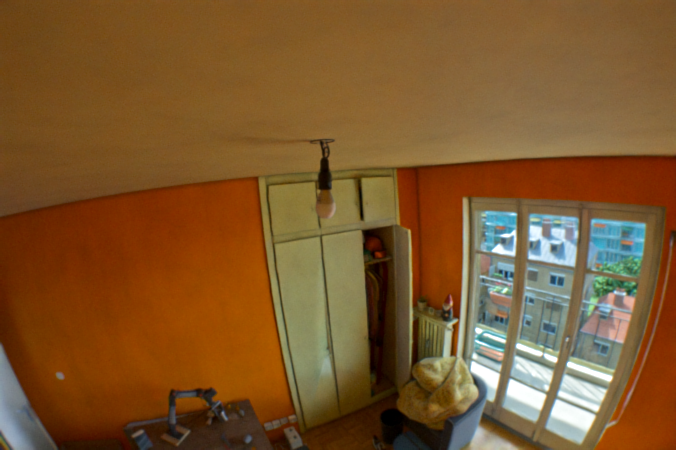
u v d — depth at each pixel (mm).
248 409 2133
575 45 174
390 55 246
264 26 174
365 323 2829
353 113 484
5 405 1009
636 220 1248
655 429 870
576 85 275
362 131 672
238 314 2247
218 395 2198
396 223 2901
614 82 232
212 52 198
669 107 250
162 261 1926
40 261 1407
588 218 1580
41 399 1333
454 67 273
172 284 1974
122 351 1780
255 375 2355
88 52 132
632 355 1246
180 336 2023
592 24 133
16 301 1275
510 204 2177
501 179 2105
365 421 2765
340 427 2699
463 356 2819
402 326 2847
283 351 2448
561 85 287
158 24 136
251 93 321
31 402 1265
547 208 1877
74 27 99
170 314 1977
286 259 2380
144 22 128
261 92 323
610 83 239
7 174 331
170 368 1986
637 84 214
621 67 187
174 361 2002
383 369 3512
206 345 2131
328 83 320
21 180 427
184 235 1994
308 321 2530
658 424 861
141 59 173
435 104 437
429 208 2889
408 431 2313
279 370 2463
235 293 2223
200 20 147
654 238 1127
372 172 2716
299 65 257
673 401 808
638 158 1116
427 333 2905
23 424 1090
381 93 373
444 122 591
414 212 3007
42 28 82
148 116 319
